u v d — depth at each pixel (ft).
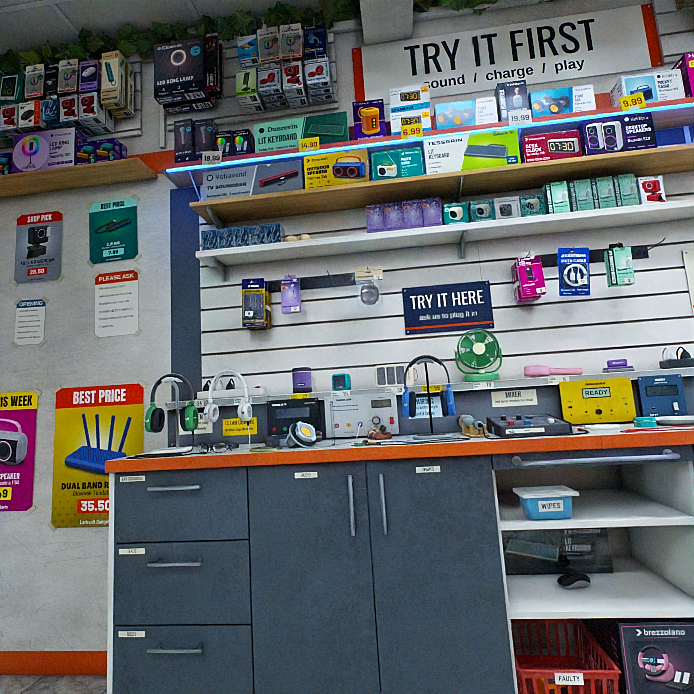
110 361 6.631
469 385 5.540
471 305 6.083
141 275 6.756
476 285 6.111
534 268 5.619
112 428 6.477
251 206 6.193
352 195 6.055
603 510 4.561
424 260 6.264
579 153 5.605
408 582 4.269
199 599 4.483
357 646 4.248
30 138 6.719
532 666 4.993
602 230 6.025
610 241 5.993
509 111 5.885
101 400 6.557
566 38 6.425
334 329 6.287
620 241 5.978
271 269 6.519
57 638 6.179
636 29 6.318
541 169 5.671
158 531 4.623
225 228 6.200
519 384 5.471
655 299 5.827
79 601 6.210
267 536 4.484
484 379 5.503
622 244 5.571
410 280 6.250
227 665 4.367
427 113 6.010
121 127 7.073
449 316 6.099
